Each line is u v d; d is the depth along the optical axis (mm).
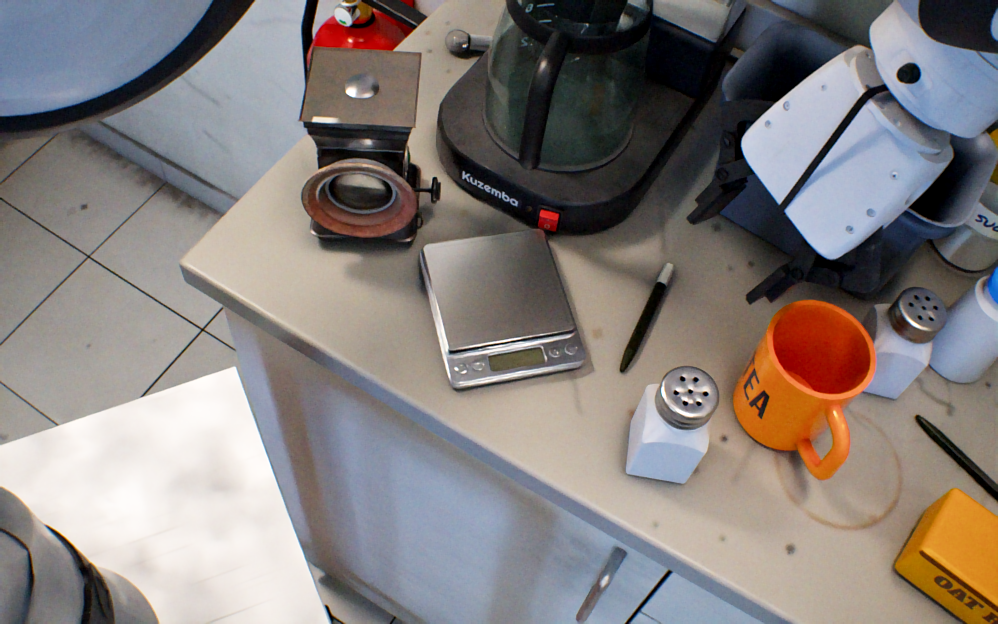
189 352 1699
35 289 1738
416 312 734
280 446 1049
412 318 731
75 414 1607
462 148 776
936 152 518
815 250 586
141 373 1665
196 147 1751
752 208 785
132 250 1809
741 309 766
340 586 1494
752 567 646
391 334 721
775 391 643
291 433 991
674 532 655
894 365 693
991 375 754
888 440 711
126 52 146
